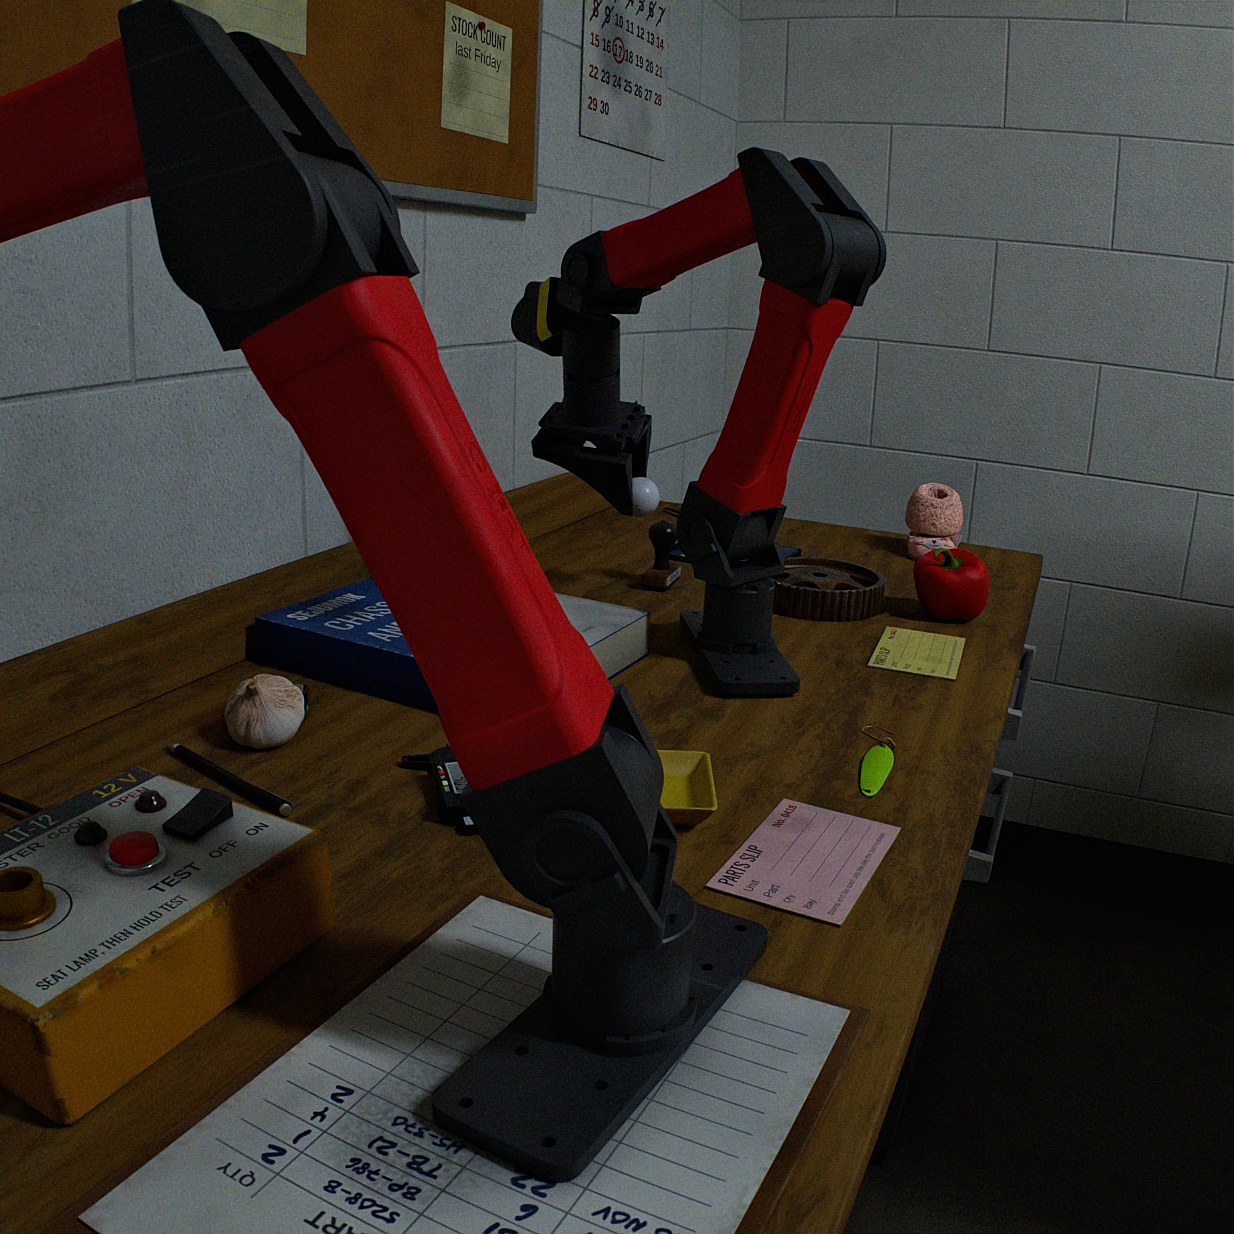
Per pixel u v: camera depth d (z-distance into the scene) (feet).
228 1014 1.541
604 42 4.504
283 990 1.611
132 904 1.468
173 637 2.751
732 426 2.931
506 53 3.724
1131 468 5.758
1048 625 6.213
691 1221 1.183
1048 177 5.524
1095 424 5.787
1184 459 5.606
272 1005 1.572
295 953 1.679
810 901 1.911
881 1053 1.510
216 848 1.641
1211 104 5.011
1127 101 5.208
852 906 1.896
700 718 2.747
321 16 2.825
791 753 2.554
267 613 3.021
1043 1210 3.918
